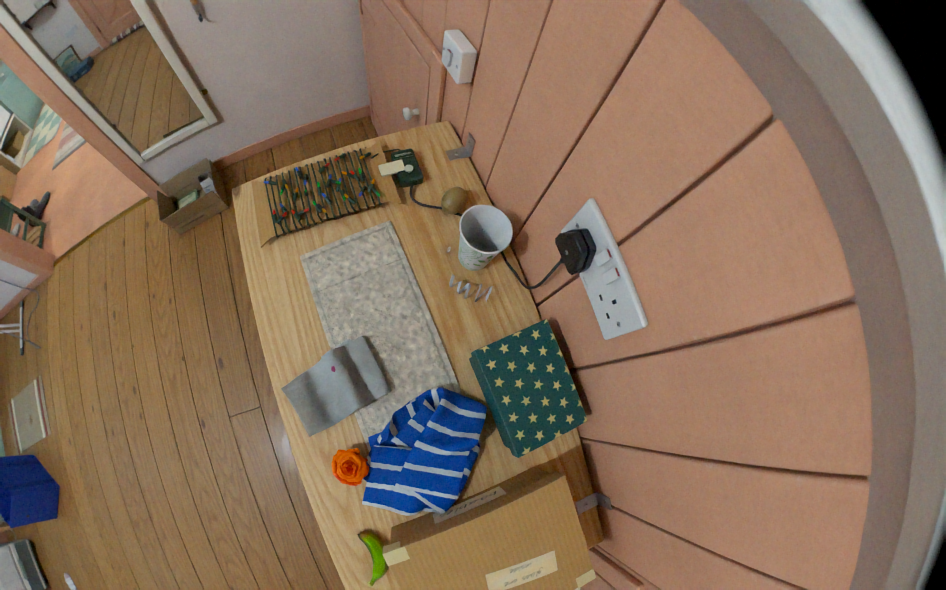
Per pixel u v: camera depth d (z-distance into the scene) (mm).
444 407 533
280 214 598
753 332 188
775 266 150
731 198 171
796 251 127
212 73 949
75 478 1265
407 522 536
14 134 1460
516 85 383
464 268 601
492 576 422
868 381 78
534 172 445
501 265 602
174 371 1345
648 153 238
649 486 382
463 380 576
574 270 389
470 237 589
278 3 773
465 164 631
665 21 138
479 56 428
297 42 973
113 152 1017
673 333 288
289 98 1243
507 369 496
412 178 602
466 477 533
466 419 543
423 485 530
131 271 1411
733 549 221
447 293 595
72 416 1310
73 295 1400
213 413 1322
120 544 1226
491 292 596
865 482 72
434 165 630
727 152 158
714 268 213
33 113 1581
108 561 1206
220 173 1475
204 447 1303
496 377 494
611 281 347
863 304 75
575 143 337
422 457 524
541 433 483
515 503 438
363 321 585
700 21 110
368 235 605
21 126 1479
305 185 595
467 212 503
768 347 173
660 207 254
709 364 246
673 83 171
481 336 585
